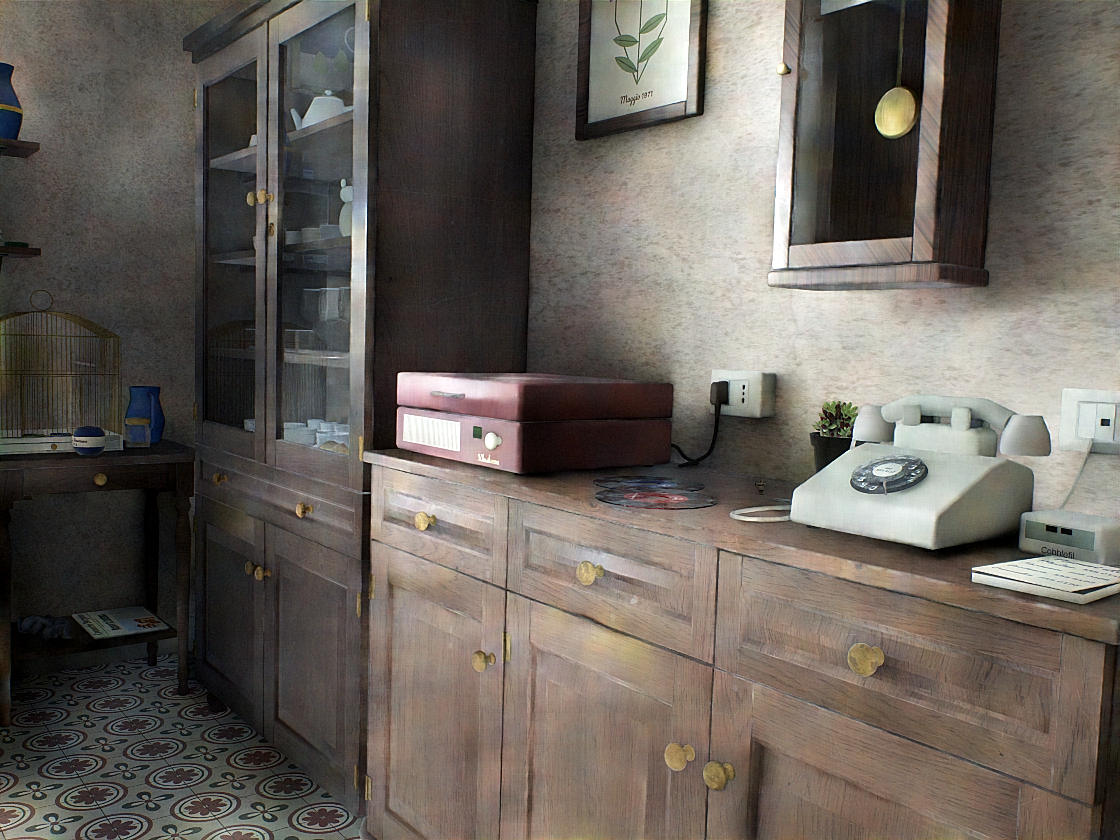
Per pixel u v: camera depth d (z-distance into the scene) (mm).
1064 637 909
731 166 1824
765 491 1570
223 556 2742
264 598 2518
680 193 1928
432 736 1808
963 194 1399
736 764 1228
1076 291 1347
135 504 3371
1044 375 1384
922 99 1373
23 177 3088
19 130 2967
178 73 3335
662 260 1972
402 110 2053
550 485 1561
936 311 1510
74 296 3203
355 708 2127
